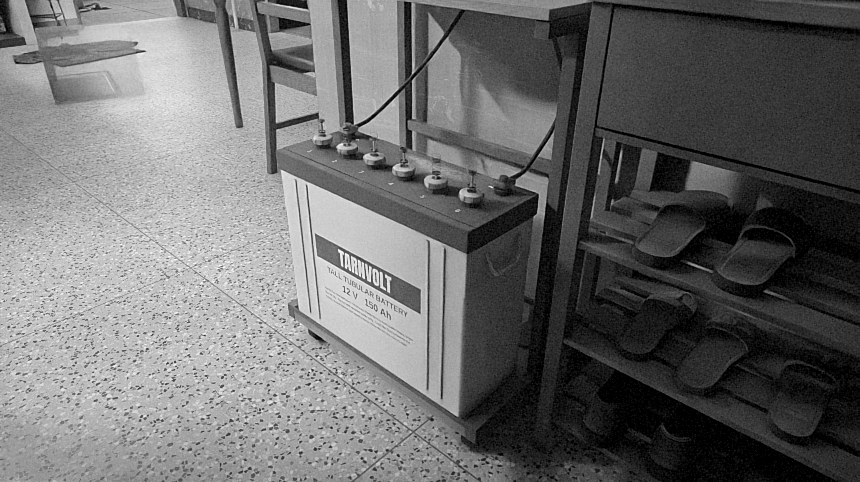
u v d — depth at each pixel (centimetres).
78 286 164.5
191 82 359.5
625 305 109.3
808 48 61.8
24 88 344.1
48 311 154.2
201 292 162.5
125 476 109.6
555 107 120.5
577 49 87.4
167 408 124.6
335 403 126.4
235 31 509.7
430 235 95.1
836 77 61.0
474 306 98.5
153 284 165.8
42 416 122.4
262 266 174.6
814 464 78.3
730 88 68.3
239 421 121.7
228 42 265.4
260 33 210.8
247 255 180.1
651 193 107.6
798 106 64.3
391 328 113.5
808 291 80.0
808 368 93.0
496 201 98.3
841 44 59.8
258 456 113.9
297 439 117.7
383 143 122.4
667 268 84.8
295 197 119.9
